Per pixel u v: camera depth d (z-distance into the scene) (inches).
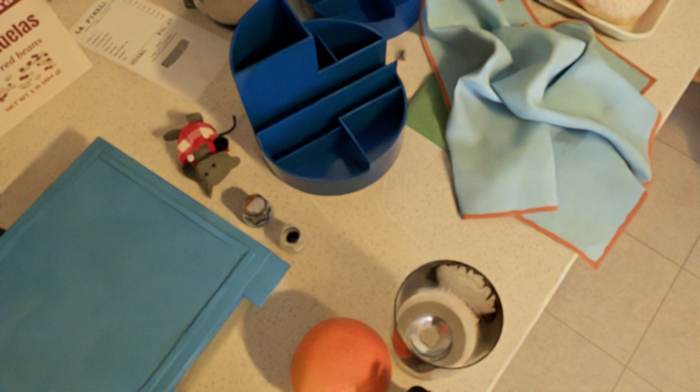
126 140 20.70
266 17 17.76
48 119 21.13
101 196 16.36
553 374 50.71
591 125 18.68
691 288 53.62
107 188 16.46
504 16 21.13
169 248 15.67
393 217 19.26
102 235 15.87
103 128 20.93
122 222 16.02
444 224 19.12
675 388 50.03
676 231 55.96
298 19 16.72
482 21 22.15
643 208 57.02
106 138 20.75
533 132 19.26
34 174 20.20
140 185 16.44
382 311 17.97
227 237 15.71
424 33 22.16
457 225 19.10
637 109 19.84
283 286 18.36
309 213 19.38
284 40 19.26
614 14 21.64
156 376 14.23
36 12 18.68
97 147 17.02
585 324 52.45
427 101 21.02
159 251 15.64
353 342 14.71
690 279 53.98
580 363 51.05
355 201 19.53
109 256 15.61
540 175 18.81
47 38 19.63
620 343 51.69
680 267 54.47
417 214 19.29
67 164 20.34
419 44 22.21
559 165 19.73
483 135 20.19
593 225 18.95
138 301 15.08
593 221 19.01
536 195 18.75
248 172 20.07
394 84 20.02
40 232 15.94
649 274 54.25
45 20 19.13
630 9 21.40
